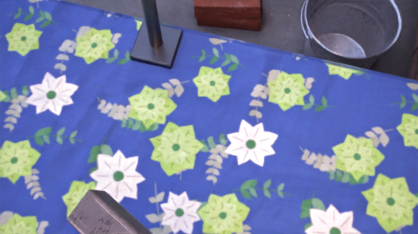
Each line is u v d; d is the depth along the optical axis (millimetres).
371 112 718
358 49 1792
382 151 697
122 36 769
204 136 707
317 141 703
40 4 792
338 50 1792
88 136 709
